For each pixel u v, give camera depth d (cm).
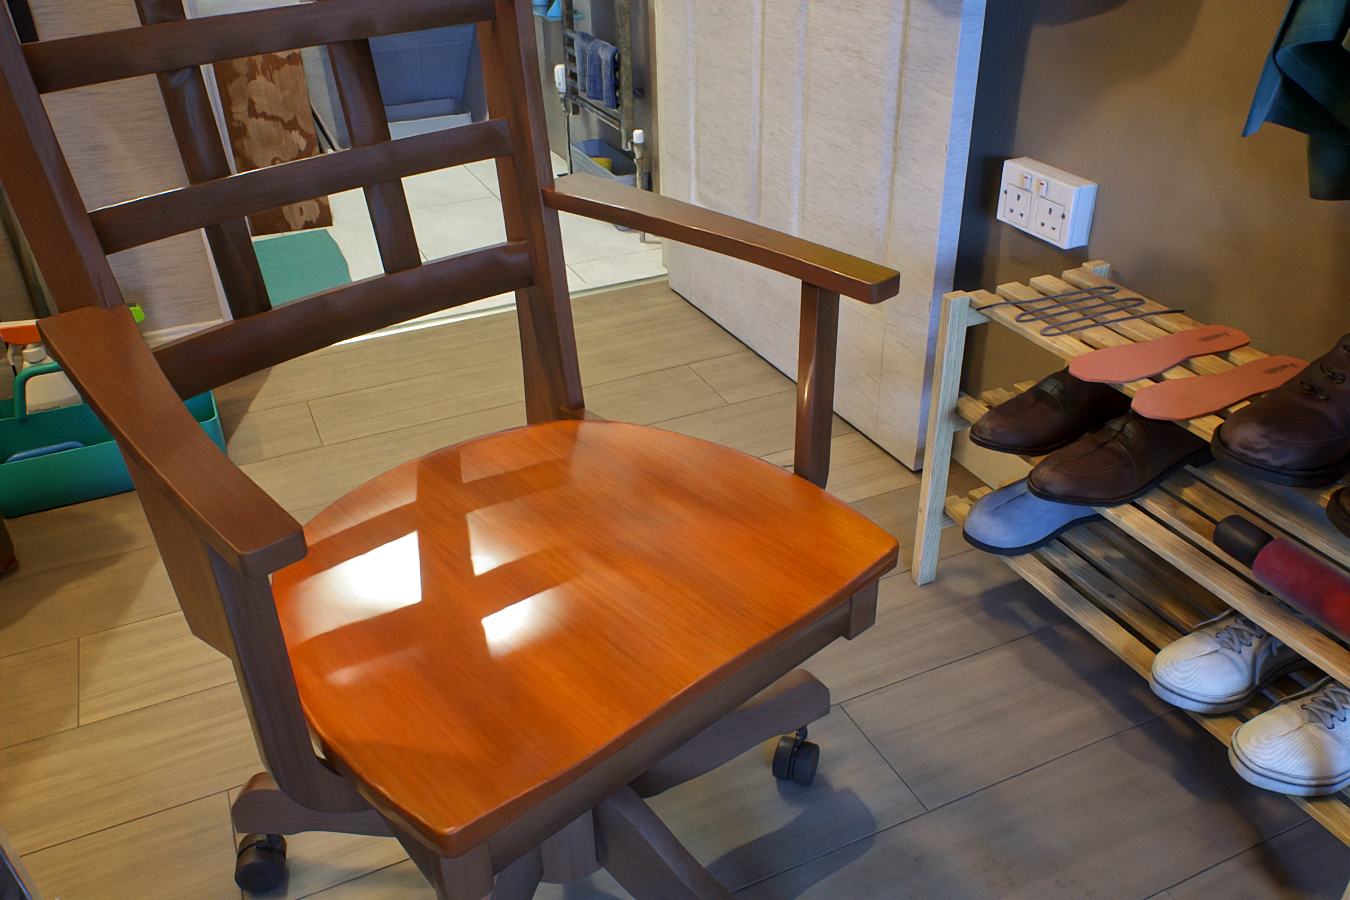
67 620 159.1
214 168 98.6
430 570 92.6
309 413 210.5
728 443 197.5
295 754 74.3
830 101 181.8
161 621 158.4
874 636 152.2
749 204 214.5
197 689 146.2
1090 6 142.7
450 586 90.9
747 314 226.3
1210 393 116.0
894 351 182.9
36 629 157.5
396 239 111.2
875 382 190.3
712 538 96.2
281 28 99.2
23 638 155.9
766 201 208.2
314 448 199.3
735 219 101.8
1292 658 124.0
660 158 256.9
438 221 302.5
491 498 101.2
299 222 297.7
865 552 92.7
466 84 371.3
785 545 94.5
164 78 94.2
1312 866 118.8
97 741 138.5
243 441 202.0
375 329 111.0
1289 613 110.0
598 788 80.7
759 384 216.5
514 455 107.2
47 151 82.3
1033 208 155.4
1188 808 125.8
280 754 73.4
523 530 97.1
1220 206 131.8
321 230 296.0
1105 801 126.9
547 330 118.7
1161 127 136.9
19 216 89.6
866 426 196.3
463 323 244.4
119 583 166.3
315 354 232.6
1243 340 126.6
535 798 72.7
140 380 76.3
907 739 135.7
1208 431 110.3
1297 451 99.2
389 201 109.9
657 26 241.6
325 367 227.2
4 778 133.7
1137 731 136.1
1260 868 118.8
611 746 76.2
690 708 84.9
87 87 192.0
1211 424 111.3
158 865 122.3
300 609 87.8
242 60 275.6
